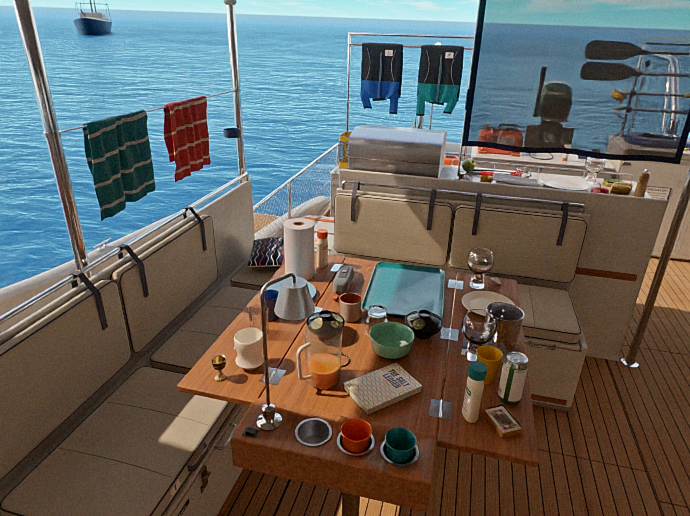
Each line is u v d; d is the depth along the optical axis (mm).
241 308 2299
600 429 2300
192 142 2300
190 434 1599
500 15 2274
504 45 2317
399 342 1611
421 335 1611
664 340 2985
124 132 1874
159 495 1395
